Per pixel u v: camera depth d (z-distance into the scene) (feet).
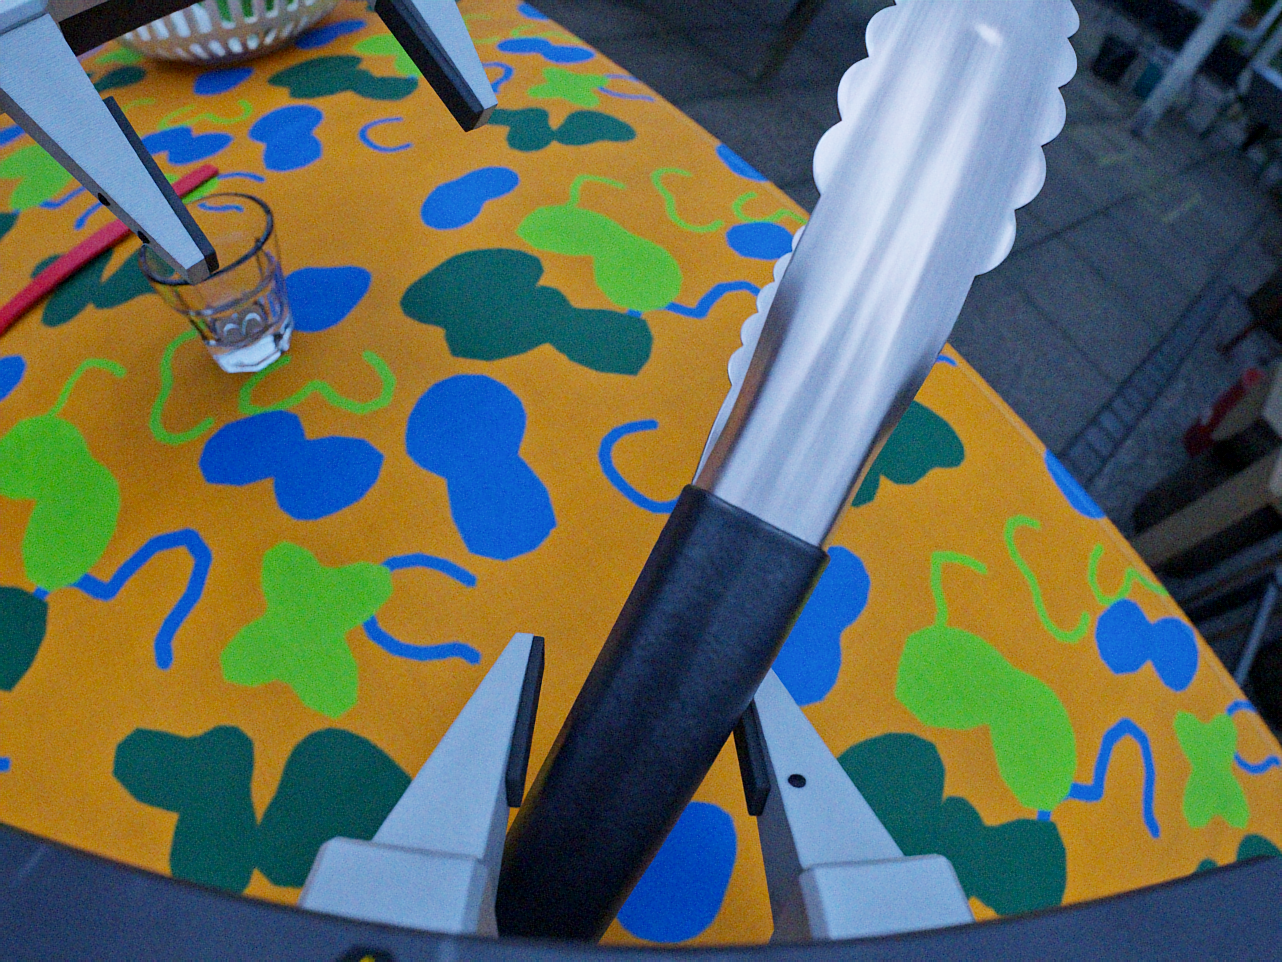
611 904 0.266
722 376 0.837
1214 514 2.318
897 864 0.196
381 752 0.541
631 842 0.265
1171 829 0.589
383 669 0.581
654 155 1.099
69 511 0.594
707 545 0.268
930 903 0.180
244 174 0.932
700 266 0.948
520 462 0.724
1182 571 3.656
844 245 0.269
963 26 0.263
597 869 0.267
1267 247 7.762
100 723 0.494
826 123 6.080
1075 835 0.579
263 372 0.733
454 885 0.181
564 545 0.680
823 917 0.178
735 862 0.536
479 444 0.728
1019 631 0.706
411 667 0.587
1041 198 6.247
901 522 0.762
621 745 0.269
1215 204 8.053
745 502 0.272
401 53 1.214
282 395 0.720
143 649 0.541
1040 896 0.540
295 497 0.657
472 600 0.633
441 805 0.222
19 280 0.751
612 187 1.025
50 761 0.463
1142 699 0.679
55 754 0.467
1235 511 2.172
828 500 0.268
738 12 7.630
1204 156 9.511
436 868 0.186
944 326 0.270
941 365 0.926
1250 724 0.678
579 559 0.675
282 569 0.613
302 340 0.767
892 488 0.787
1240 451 2.899
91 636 0.534
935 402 0.881
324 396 0.729
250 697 0.542
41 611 0.532
